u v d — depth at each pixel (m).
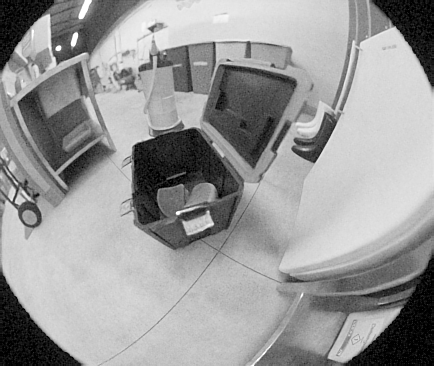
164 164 0.624
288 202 0.630
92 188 0.660
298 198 0.644
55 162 0.560
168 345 0.168
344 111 0.324
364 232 0.108
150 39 2.057
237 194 0.327
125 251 0.439
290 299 0.303
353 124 0.248
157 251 0.462
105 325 0.153
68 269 0.277
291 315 0.161
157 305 0.300
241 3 0.861
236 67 0.350
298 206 0.609
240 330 0.236
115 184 0.694
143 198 0.422
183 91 2.152
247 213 0.596
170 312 0.286
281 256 0.444
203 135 0.516
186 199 0.580
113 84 4.429
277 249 0.468
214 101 0.452
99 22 1.761
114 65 3.391
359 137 0.208
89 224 0.492
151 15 1.454
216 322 0.267
